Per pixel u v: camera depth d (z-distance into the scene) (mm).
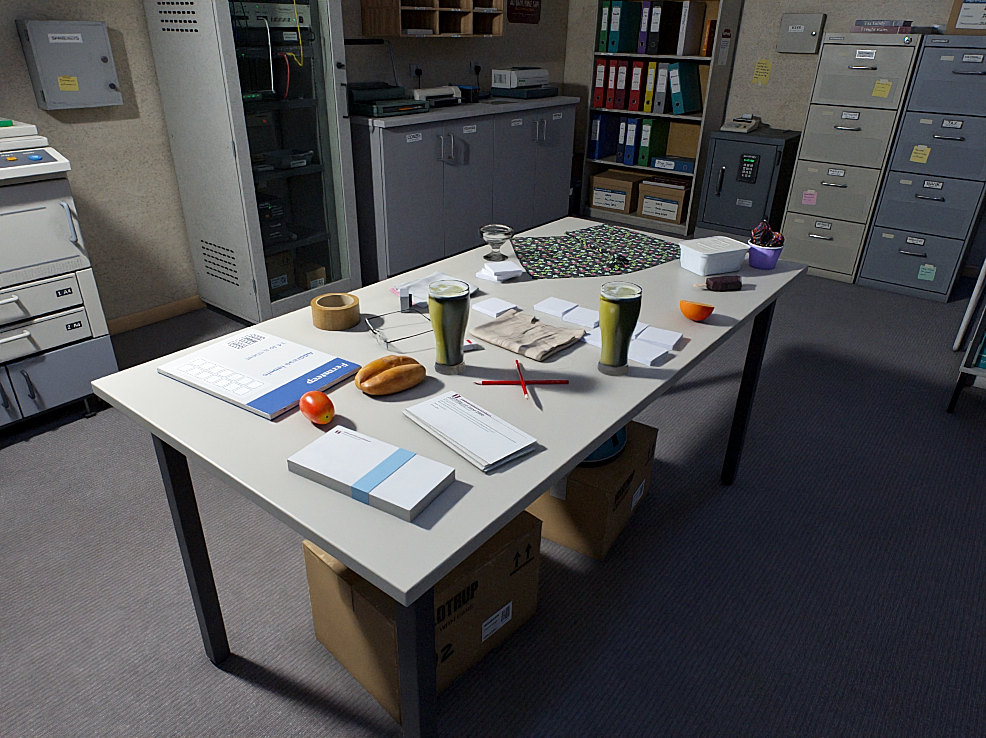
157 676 1528
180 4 2675
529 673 1552
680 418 2578
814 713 1474
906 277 3800
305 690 1503
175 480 1315
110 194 2981
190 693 1491
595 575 1833
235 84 2698
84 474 2197
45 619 1666
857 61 3591
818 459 2348
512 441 1046
